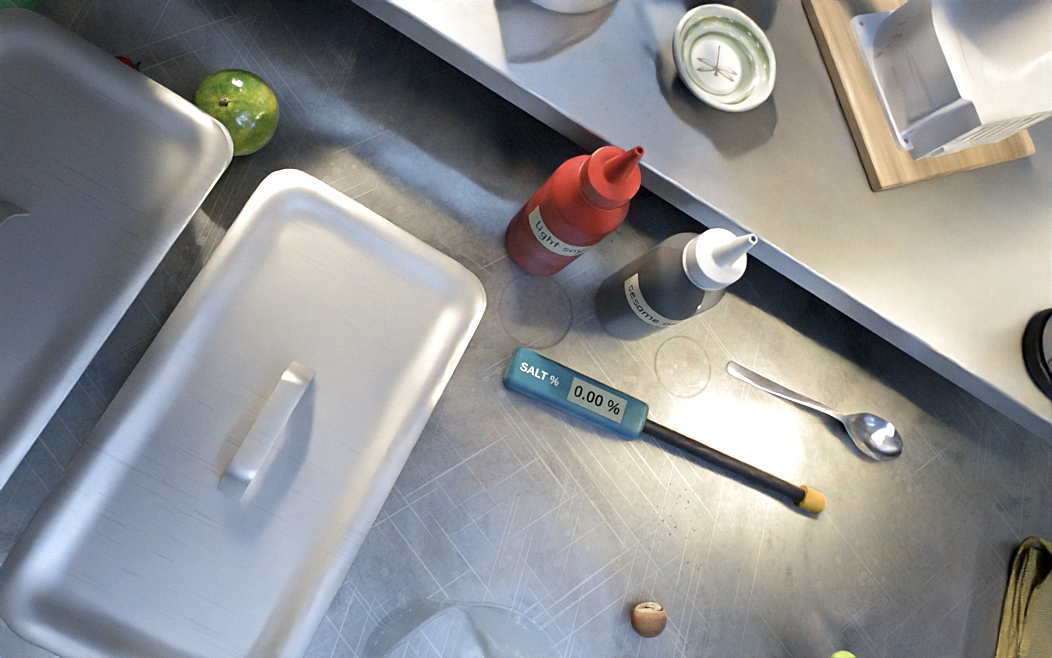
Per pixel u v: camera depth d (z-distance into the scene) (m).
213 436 0.535
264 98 0.644
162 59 0.683
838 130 0.758
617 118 0.691
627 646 0.683
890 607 0.763
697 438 0.745
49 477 0.590
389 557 0.644
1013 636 0.781
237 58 0.702
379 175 0.715
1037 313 0.777
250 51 0.706
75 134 0.553
